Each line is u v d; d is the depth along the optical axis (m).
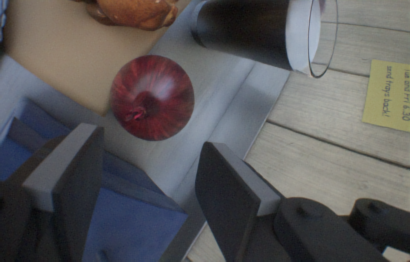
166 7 0.140
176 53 0.218
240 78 0.322
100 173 0.050
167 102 0.142
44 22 0.105
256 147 0.262
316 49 0.203
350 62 0.277
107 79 0.161
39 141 0.076
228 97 0.309
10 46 0.087
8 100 0.092
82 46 0.136
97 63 0.150
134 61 0.145
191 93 0.163
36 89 0.111
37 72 0.109
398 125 0.197
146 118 0.136
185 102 0.154
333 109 0.248
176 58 0.219
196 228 0.216
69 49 0.128
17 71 0.095
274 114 0.281
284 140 0.252
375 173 0.183
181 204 0.244
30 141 0.068
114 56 0.162
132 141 0.195
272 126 0.271
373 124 0.212
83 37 0.135
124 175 0.145
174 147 0.244
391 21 0.287
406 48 0.247
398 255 0.125
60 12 0.114
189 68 0.238
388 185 0.170
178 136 0.246
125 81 0.135
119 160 0.174
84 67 0.141
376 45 0.273
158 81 0.140
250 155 0.258
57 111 0.128
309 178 0.211
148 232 0.128
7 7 0.078
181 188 0.259
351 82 0.259
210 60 0.262
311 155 0.226
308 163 0.222
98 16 0.127
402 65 0.234
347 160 0.205
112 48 0.159
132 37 0.171
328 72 0.284
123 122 0.140
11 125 0.061
